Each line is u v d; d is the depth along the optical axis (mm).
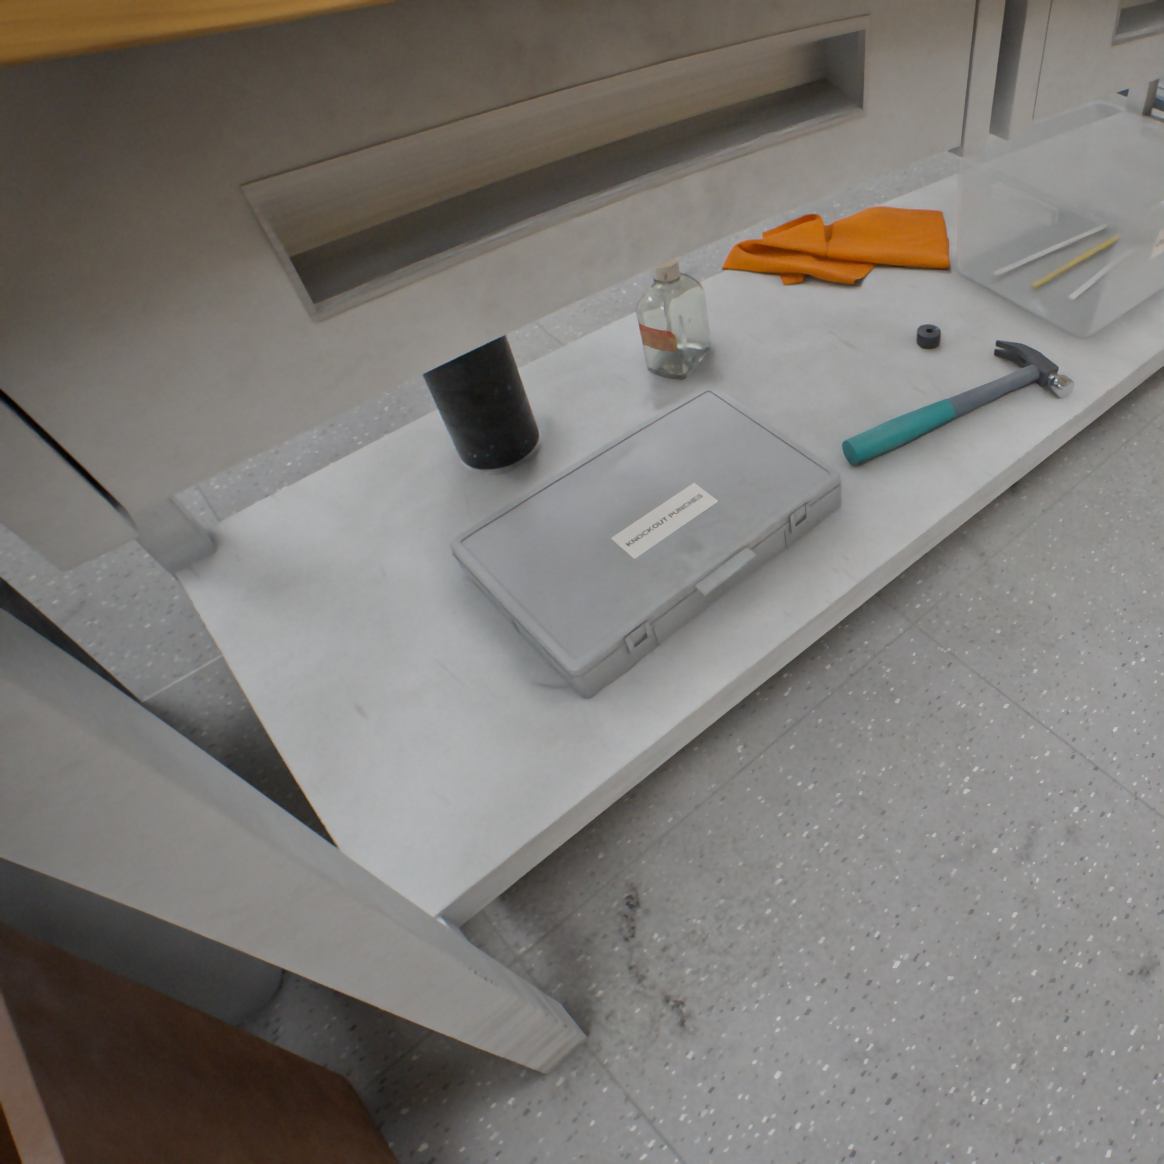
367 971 432
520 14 233
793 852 905
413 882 629
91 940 531
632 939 823
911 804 958
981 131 444
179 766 291
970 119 431
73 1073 375
